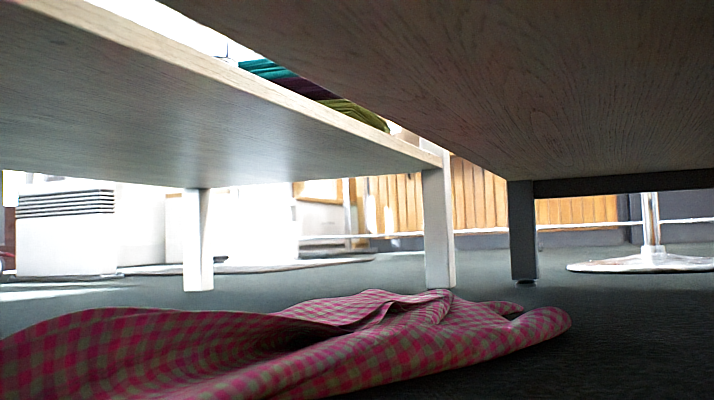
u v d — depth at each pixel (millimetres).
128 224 3921
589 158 768
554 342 487
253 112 575
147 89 478
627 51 320
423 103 423
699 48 319
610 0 249
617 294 845
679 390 325
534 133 565
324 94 871
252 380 300
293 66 324
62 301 1111
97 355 309
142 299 1088
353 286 1210
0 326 748
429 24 269
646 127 556
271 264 2615
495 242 4574
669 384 338
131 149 755
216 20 254
